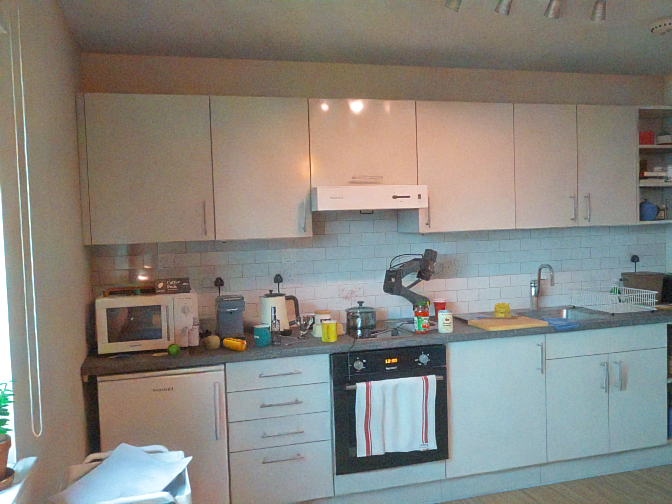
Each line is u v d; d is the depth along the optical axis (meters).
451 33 3.048
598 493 3.273
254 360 2.870
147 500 1.565
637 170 3.733
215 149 3.048
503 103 3.470
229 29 2.876
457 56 3.481
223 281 3.380
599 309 3.657
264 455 2.900
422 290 3.730
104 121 2.904
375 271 3.643
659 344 3.497
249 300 3.447
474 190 3.441
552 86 3.930
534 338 3.274
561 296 3.998
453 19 2.836
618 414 3.439
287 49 3.234
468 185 3.430
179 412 2.770
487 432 3.218
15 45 1.705
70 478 1.834
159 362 2.735
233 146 3.071
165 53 3.236
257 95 3.424
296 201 3.169
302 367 2.934
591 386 3.383
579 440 3.375
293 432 2.889
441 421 3.097
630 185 3.723
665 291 3.979
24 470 1.456
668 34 3.185
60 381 2.163
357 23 2.849
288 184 3.154
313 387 2.952
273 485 2.917
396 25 2.897
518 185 3.516
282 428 2.919
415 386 2.978
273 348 2.918
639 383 3.470
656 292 3.587
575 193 3.620
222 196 3.066
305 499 2.963
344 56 3.405
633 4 2.712
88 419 2.838
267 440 2.901
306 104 3.164
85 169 2.889
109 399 2.687
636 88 4.104
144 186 2.964
